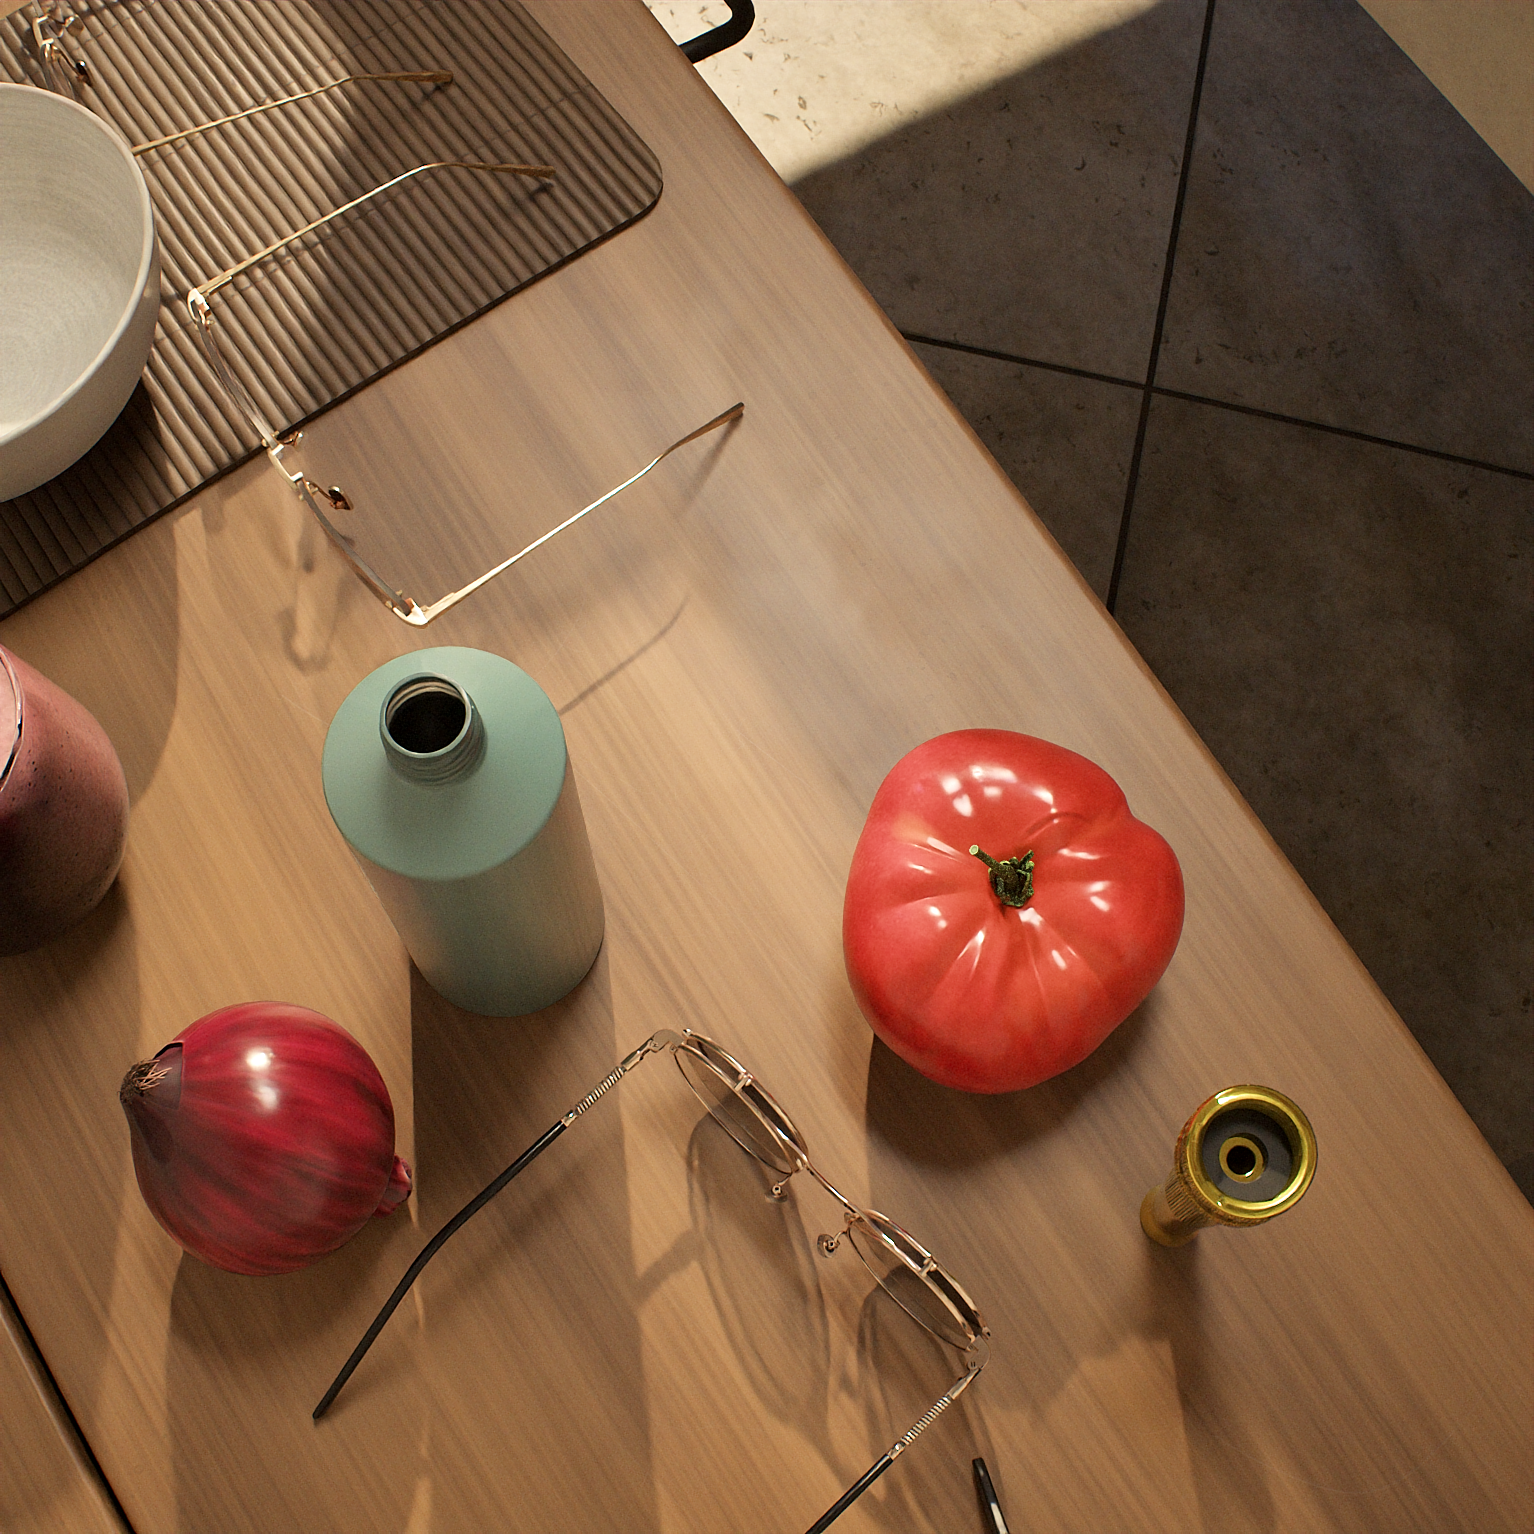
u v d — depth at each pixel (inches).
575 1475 22.61
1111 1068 24.39
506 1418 22.83
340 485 26.98
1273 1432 22.87
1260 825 25.53
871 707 25.97
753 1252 23.56
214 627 26.23
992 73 51.81
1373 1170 23.97
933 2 52.63
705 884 25.13
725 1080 22.34
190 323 27.67
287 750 25.65
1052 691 26.09
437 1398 22.89
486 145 28.77
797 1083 24.28
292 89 29.12
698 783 25.58
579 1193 23.77
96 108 29.01
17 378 26.98
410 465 27.10
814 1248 23.59
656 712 25.91
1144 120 51.37
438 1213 23.65
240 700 25.88
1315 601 46.62
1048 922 22.66
